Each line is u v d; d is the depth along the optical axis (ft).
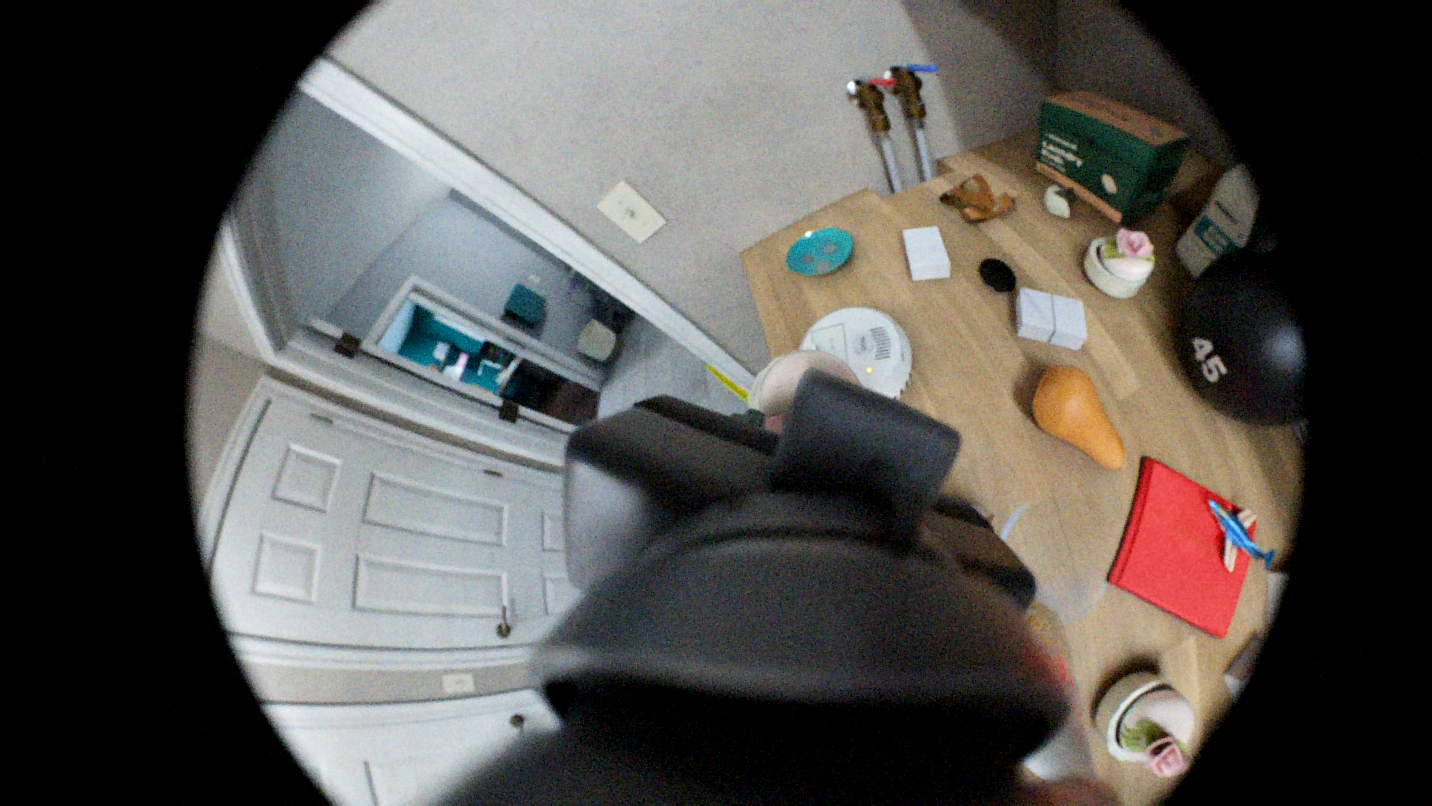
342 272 1.720
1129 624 0.257
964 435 0.766
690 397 6.355
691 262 1.692
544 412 11.898
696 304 2.023
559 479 4.000
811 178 1.267
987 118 0.772
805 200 1.397
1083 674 0.290
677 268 1.711
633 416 0.200
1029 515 0.577
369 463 1.527
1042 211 0.699
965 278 0.880
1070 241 0.613
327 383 1.077
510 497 3.182
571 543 0.171
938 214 1.012
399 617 1.264
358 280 2.301
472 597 2.139
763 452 0.226
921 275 0.969
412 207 2.952
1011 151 0.817
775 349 1.278
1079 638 0.348
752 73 0.721
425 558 1.826
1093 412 0.413
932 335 0.912
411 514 1.858
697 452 0.178
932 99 0.763
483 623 2.091
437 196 3.754
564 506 0.166
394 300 3.140
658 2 0.369
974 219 0.840
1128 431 0.420
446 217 4.355
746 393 4.311
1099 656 0.282
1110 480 0.434
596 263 1.484
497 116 0.564
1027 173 0.753
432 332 8.106
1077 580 0.420
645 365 7.806
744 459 0.191
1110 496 0.423
